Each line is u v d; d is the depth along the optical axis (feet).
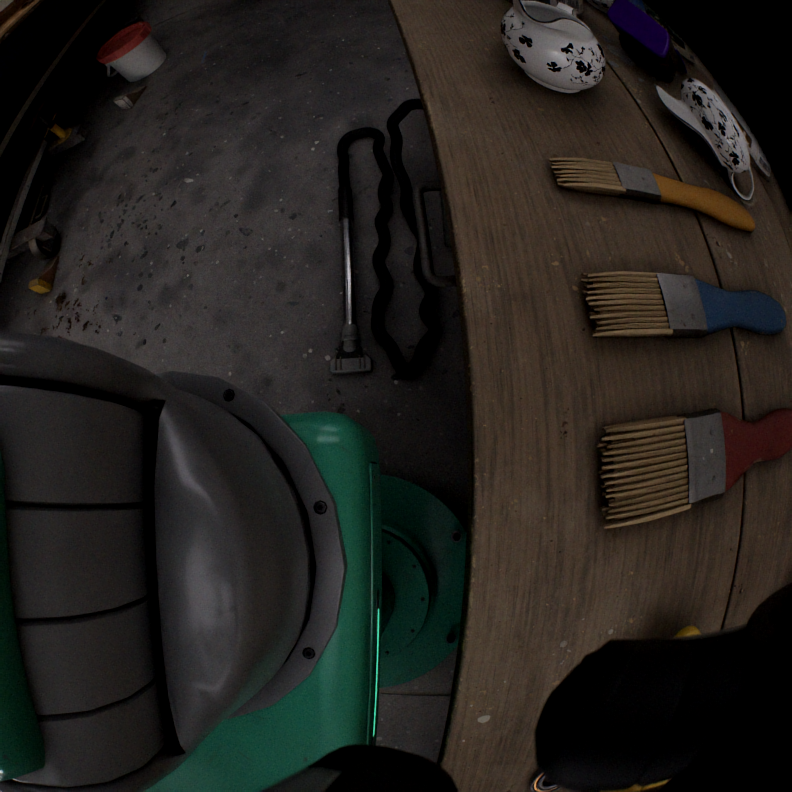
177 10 5.974
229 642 0.383
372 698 0.616
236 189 4.293
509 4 0.758
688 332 0.520
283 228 4.006
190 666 0.380
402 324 3.479
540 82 0.699
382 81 3.936
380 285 3.592
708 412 0.485
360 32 4.198
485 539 0.648
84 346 0.358
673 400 0.552
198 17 5.568
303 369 3.711
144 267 4.542
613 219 0.628
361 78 4.037
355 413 3.502
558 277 0.662
